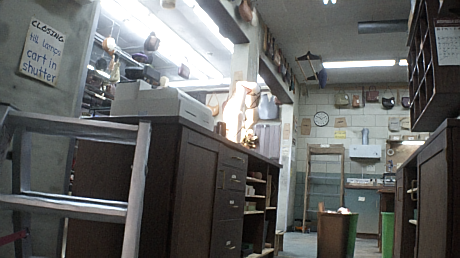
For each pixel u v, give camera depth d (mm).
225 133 2220
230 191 2111
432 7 1904
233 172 2156
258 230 2821
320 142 6408
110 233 1522
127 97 1723
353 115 6268
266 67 4556
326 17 4158
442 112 2169
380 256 3469
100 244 1532
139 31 4839
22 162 970
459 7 1694
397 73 5668
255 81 4068
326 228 2624
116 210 771
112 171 1591
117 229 1512
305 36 4737
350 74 5976
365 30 3933
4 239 851
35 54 1306
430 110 2156
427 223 1383
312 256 3365
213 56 5766
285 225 5740
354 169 6057
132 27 4701
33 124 855
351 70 5788
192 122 1598
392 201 5679
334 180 6157
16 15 1212
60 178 1444
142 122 904
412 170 2288
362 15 3997
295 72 6165
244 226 2875
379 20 3894
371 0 3653
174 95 1611
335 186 6127
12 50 1207
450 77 1790
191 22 4625
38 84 1332
